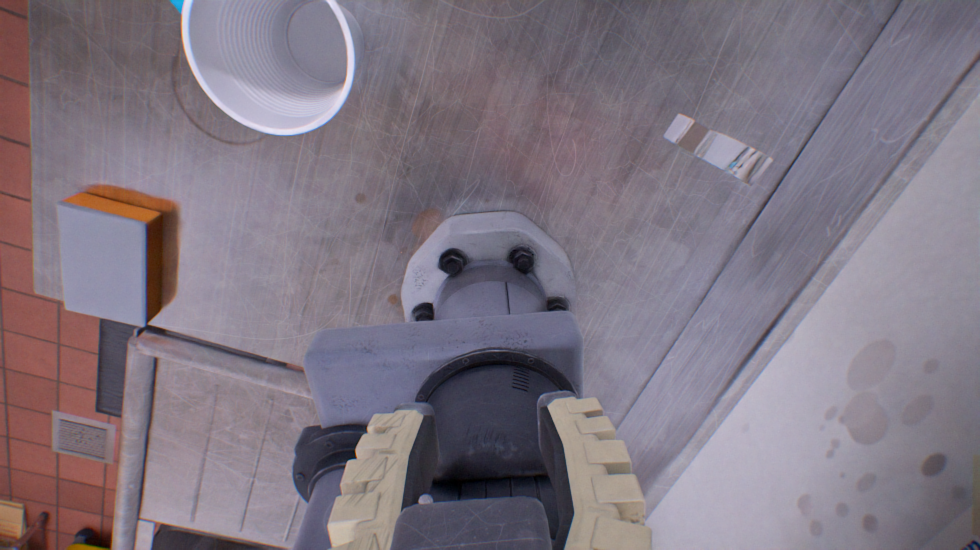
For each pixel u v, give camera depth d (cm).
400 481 13.3
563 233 47.5
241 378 52.9
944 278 31.6
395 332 32.6
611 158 44.4
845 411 35.1
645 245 48.4
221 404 56.5
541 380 30.5
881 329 34.5
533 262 43.4
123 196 44.5
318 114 32.3
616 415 58.2
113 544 64.6
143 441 57.8
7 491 185.1
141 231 42.9
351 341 32.1
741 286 46.2
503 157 44.0
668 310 51.8
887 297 34.8
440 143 43.3
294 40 38.9
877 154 36.8
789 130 43.7
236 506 64.2
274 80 35.5
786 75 41.7
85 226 42.5
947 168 33.7
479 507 7.5
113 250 43.6
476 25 39.2
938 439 29.1
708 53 40.7
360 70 40.4
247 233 46.5
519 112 42.3
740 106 42.7
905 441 30.8
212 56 30.2
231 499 63.5
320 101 35.2
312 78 39.7
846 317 37.3
